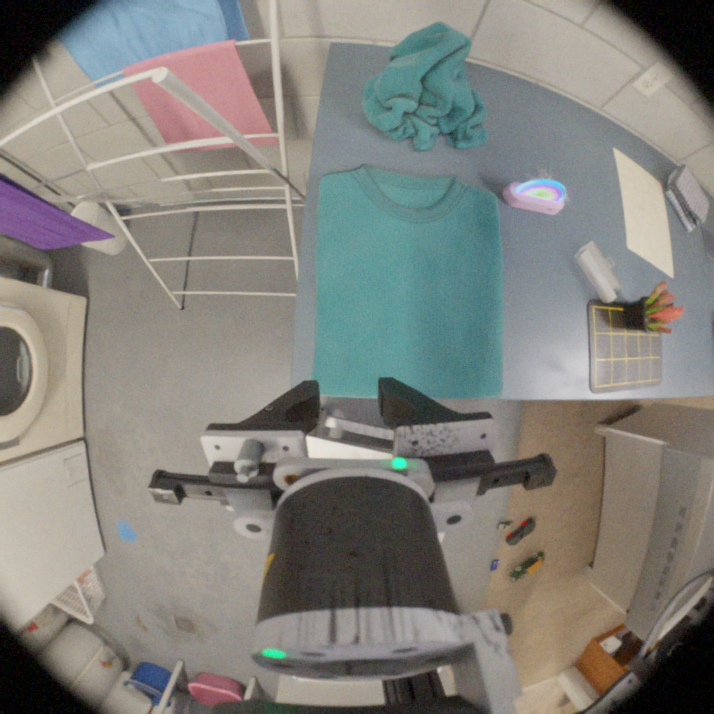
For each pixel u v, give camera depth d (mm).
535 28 320
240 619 1217
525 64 432
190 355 1220
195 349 1221
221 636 1209
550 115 476
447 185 429
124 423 1200
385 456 782
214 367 1225
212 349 1225
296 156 942
